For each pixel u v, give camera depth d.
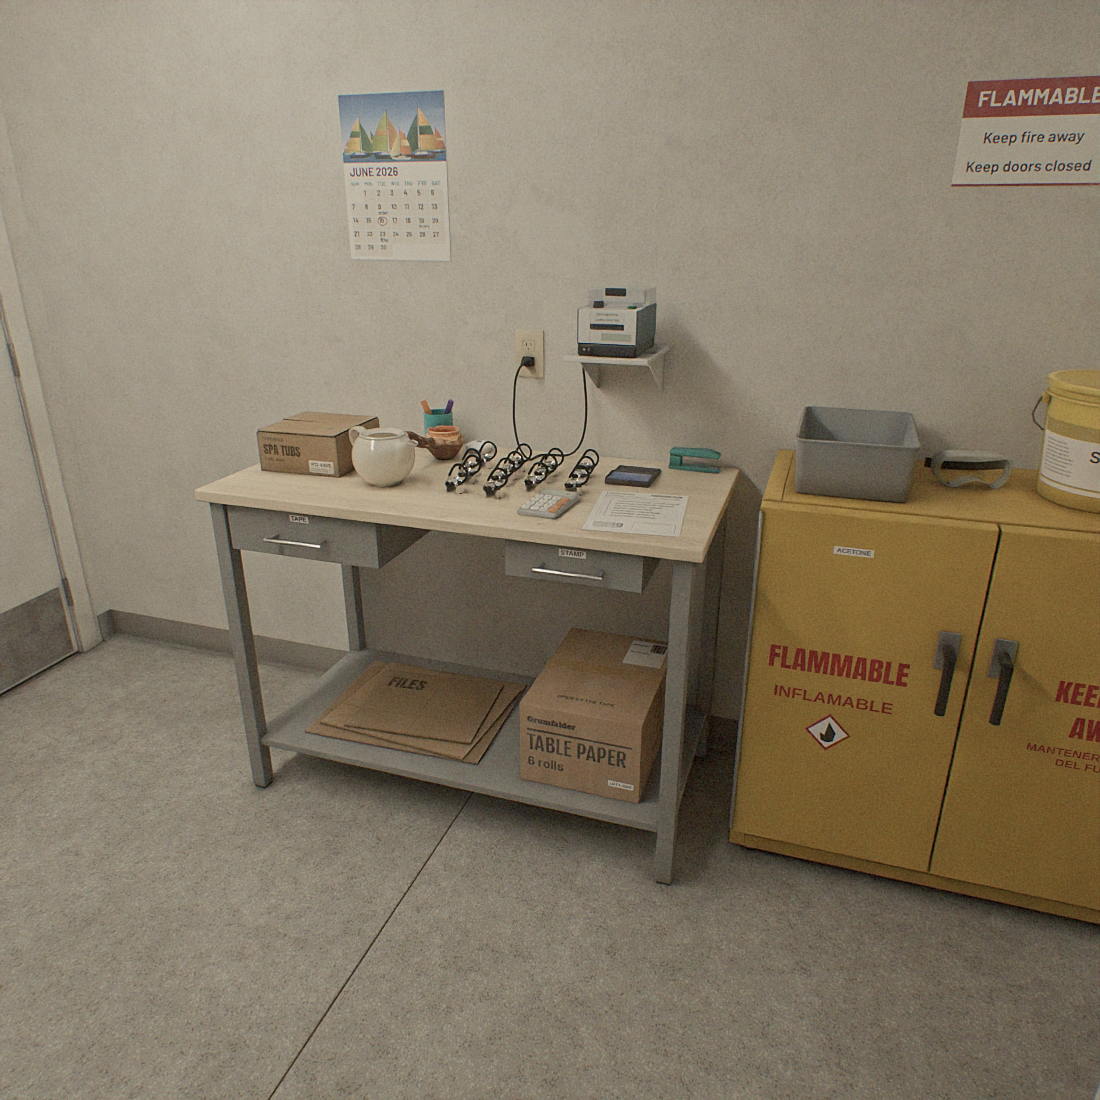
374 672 2.552
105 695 2.742
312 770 2.372
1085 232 1.755
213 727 2.571
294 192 2.293
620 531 1.711
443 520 1.782
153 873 2.000
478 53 2.015
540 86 1.996
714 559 2.191
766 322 2.020
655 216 2.016
